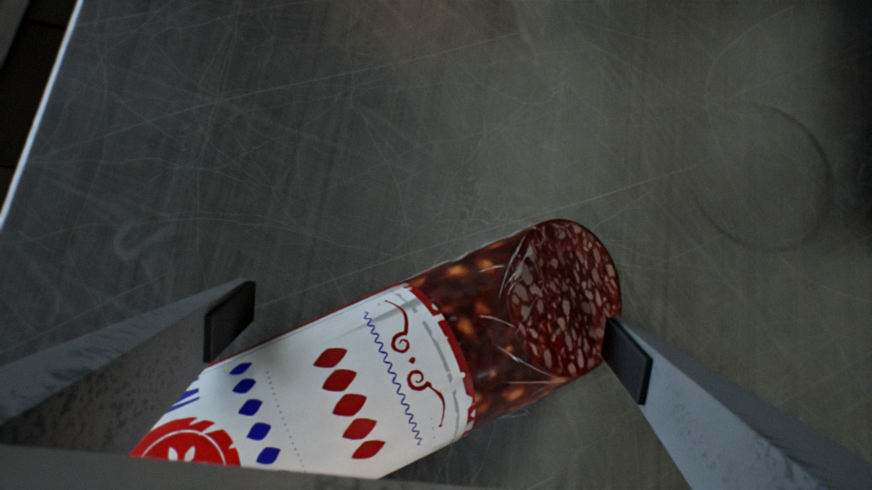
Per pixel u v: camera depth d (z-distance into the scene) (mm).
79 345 99
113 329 109
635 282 200
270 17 206
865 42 239
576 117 213
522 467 181
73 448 85
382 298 151
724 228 210
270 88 200
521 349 145
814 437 93
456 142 204
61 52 194
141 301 178
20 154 1086
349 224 192
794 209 216
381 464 142
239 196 190
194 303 132
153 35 199
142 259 181
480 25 217
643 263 203
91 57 194
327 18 209
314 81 203
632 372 142
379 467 142
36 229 179
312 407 134
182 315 122
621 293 196
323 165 196
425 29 214
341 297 186
